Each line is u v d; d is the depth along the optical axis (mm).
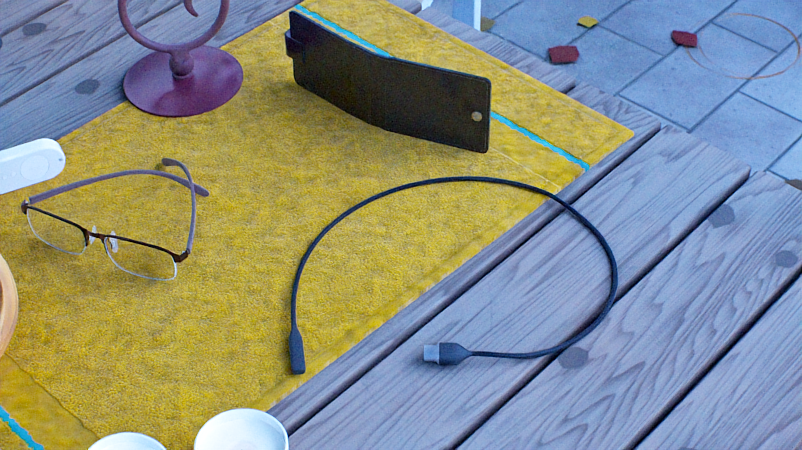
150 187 1069
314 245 1016
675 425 899
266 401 911
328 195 1061
